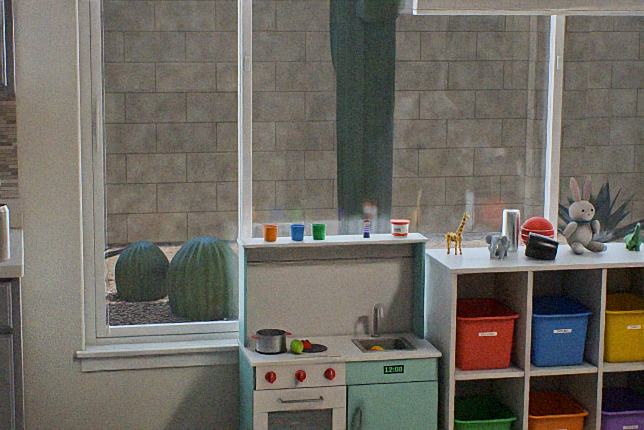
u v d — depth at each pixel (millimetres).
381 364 4660
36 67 4594
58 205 4682
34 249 4688
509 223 4878
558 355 4785
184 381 4873
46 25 4579
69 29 4596
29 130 4622
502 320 4715
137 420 4859
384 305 4939
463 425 4742
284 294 4855
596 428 4821
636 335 4837
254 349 4722
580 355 4803
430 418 4728
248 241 4737
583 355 4815
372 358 4642
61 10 4581
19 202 4632
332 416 4653
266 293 4840
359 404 4665
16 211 4635
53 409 4790
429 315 4891
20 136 4619
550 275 5052
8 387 4108
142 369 4834
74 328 4760
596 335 4792
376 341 4862
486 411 5030
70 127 4648
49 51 4594
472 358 4726
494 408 4971
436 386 4713
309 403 4627
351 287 4902
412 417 4713
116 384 4823
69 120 4644
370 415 4680
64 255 4713
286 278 4847
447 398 4706
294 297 4864
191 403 4891
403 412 4703
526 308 4698
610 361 4842
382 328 4951
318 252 4856
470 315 4971
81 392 4801
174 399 4875
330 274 4878
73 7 4588
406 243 4919
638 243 4929
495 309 4931
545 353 4773
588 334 4861
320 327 4902
